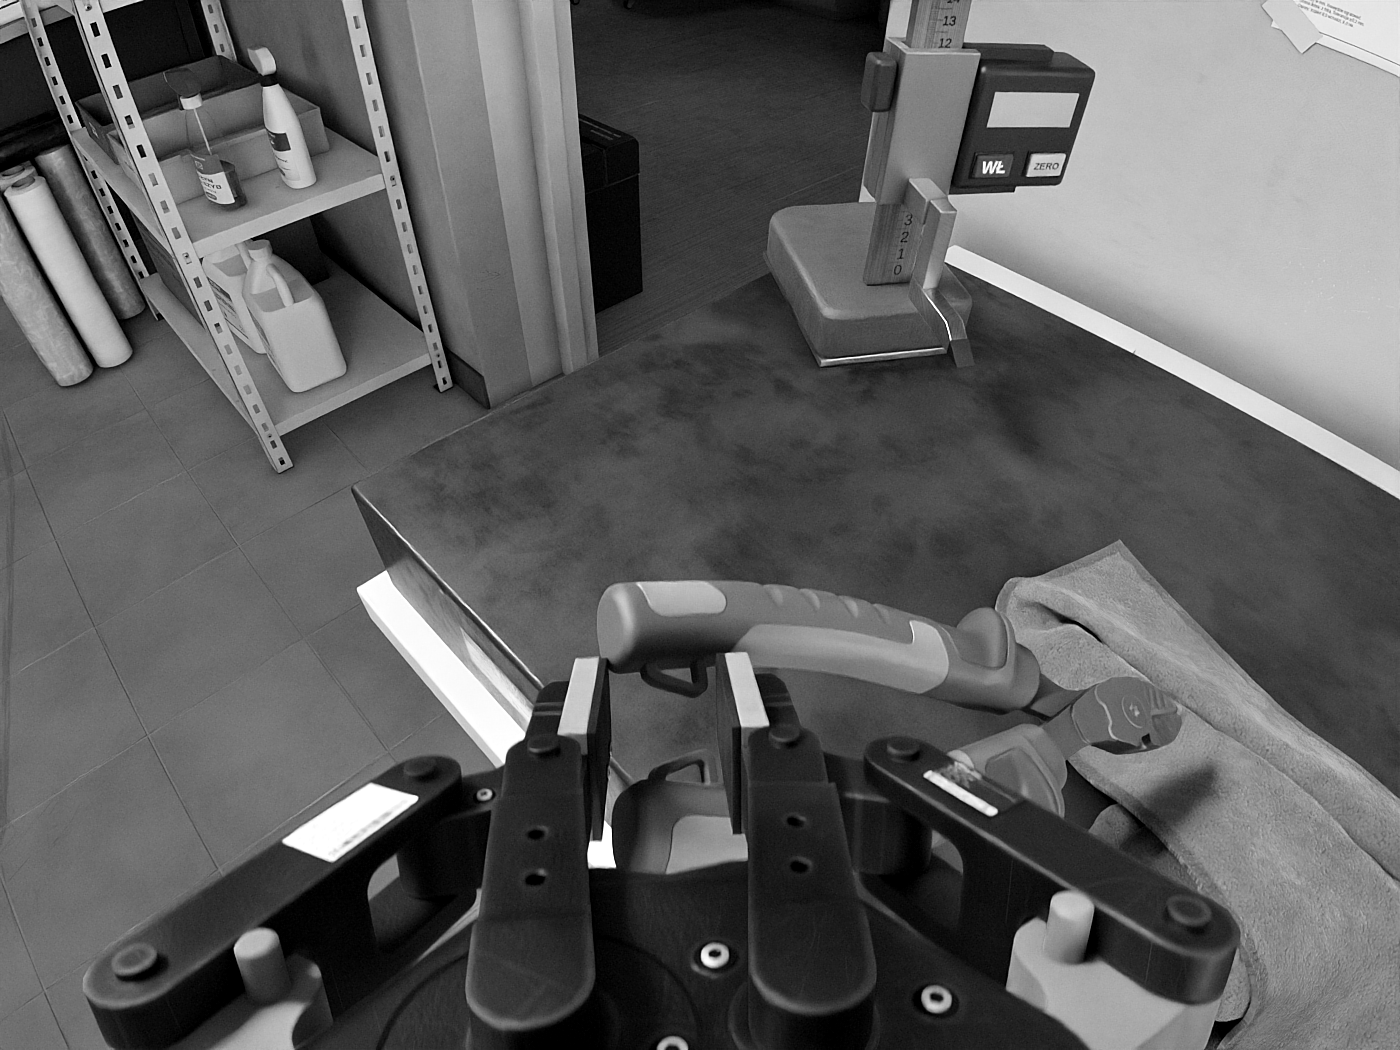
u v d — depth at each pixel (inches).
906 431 16.23
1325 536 14.58
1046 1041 2.83
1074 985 3.40
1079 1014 3.23
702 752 6.54
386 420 71.82
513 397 74.47
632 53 143.11
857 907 3.18
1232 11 18.90
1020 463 15.68
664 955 3.36
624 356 17.71
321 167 59.11
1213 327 24.07
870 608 7.76
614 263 81.16
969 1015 2.98
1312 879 8.94
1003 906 4.03
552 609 13.03
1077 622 12.89
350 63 57.34
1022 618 13.00
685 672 12.29
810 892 3.41
